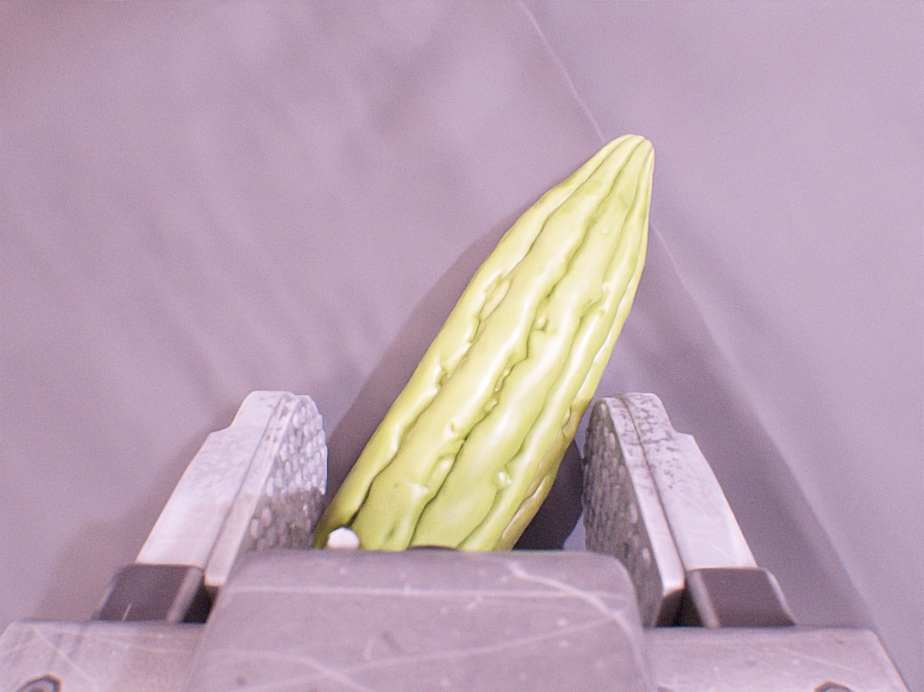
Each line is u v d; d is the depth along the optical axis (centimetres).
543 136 14.9
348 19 15.0
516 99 14.9
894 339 14.9
